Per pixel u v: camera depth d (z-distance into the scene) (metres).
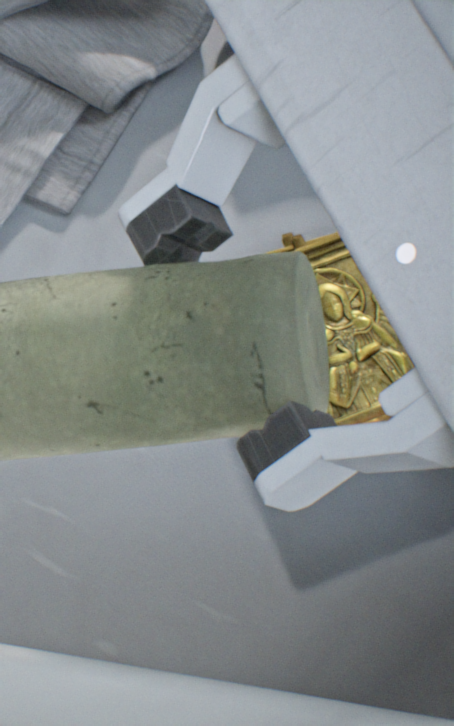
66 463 0.761
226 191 0.486
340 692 0.713
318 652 0.720
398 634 0.721
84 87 0.815
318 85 0.446
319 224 0.799
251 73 0.459
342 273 0.771
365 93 0.439
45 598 0.737
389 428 0.427
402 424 0.426
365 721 0.412
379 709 0.415
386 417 0.742
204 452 0.758
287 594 0.731
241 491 0.750
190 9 0.825
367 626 0.723
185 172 0.473
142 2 0.827
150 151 0.820
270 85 0.454
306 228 0.798
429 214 0.424
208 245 0.483
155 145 0.821
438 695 0.710
